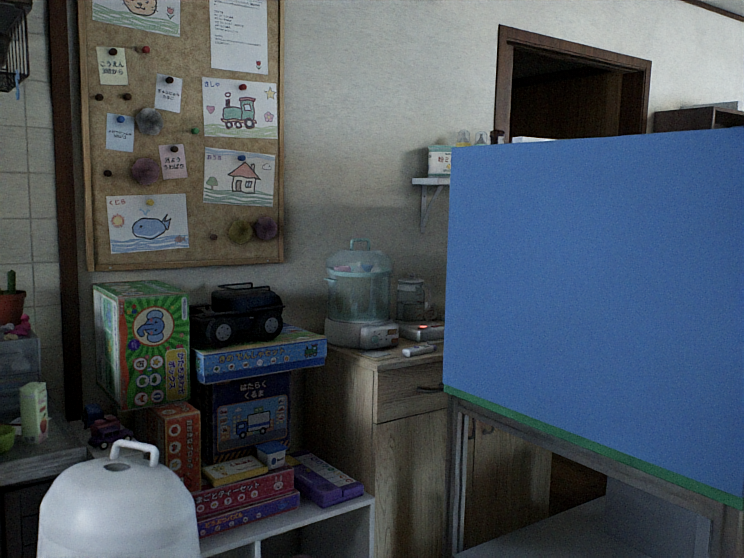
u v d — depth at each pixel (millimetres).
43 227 1762
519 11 2711
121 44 1809
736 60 3781
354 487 1902
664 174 1354
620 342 1463
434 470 2134
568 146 1548
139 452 1531
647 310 1403
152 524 1098
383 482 2010
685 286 1330
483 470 2276
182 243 1978
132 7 1813
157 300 1630
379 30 2316
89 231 1814
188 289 2020
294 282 2239
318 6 2163
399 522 2070
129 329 1599
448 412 1991
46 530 1129
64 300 1804
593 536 2151
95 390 1894
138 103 1854
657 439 1402
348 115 2284
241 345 1771
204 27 1938
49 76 1726
